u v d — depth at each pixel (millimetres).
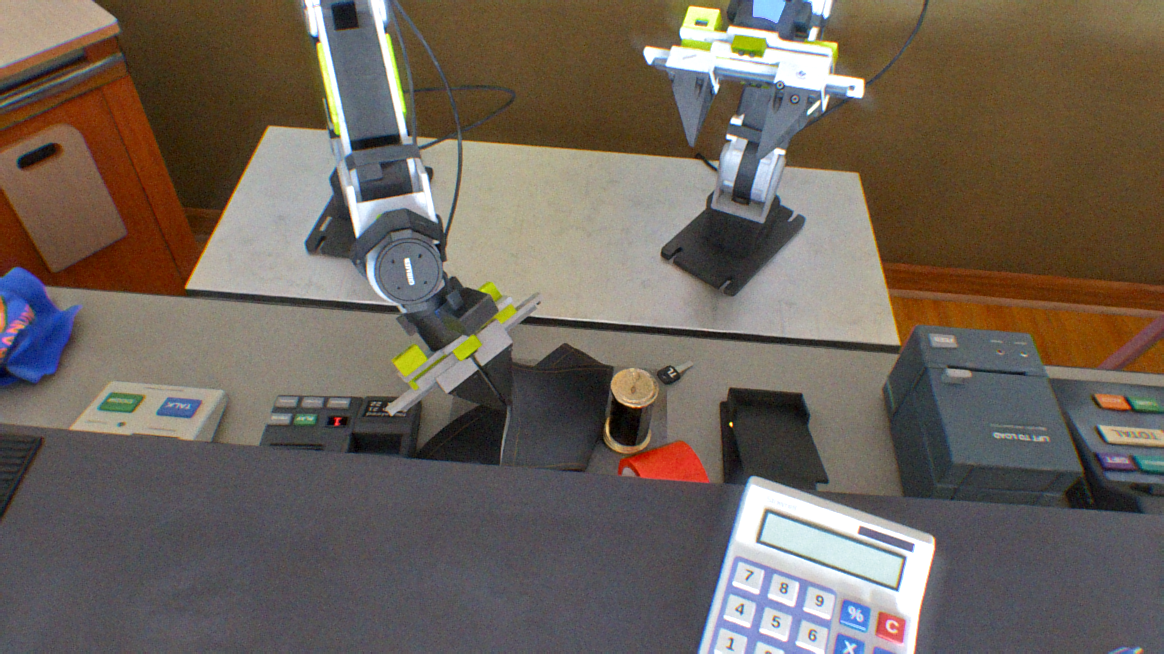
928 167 2070
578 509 684
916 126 1983
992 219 2181
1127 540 689
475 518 674
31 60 1447
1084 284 2315
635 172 1339
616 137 2062
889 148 2035
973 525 692
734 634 598
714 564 658
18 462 678
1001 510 702
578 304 1145
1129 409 1001
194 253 1997
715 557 662
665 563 657
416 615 619
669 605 634
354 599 625
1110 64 1827
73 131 1600
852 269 1218
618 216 1268
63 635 594
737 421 974
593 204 1283
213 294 1136
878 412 1037
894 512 697
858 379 1070
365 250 781
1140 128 1944
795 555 638
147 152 1759
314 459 702
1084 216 2153
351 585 632
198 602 616
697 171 1349
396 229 764
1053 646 626
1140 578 666
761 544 643
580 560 655
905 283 2354
